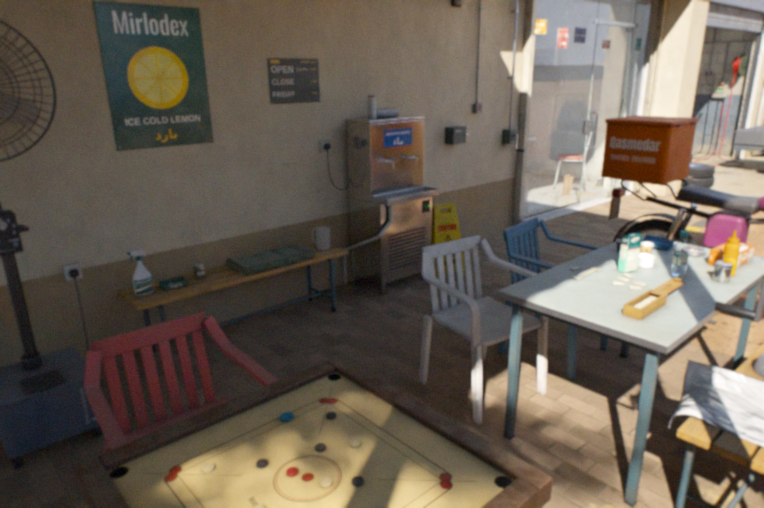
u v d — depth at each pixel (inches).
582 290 94.80
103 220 128.24
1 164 112.76
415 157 172.69
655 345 76.43
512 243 126.77
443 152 200.44
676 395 116.96
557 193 315.81
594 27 327.63
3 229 93.86
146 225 135.09
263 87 147.56
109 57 121.35
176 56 130.73
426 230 177.88
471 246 122.27
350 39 162.63
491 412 111.93
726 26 359.05
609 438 103.48
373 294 173.25
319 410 65.83
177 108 133.59
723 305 55.62
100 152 124.58
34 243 119.89
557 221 255.96
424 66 184.73
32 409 95.58
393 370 128.39
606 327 81.38
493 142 218.54
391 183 168.33
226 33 137.64
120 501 51.01
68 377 100.80
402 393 67.75
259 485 53.85
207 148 141.02
